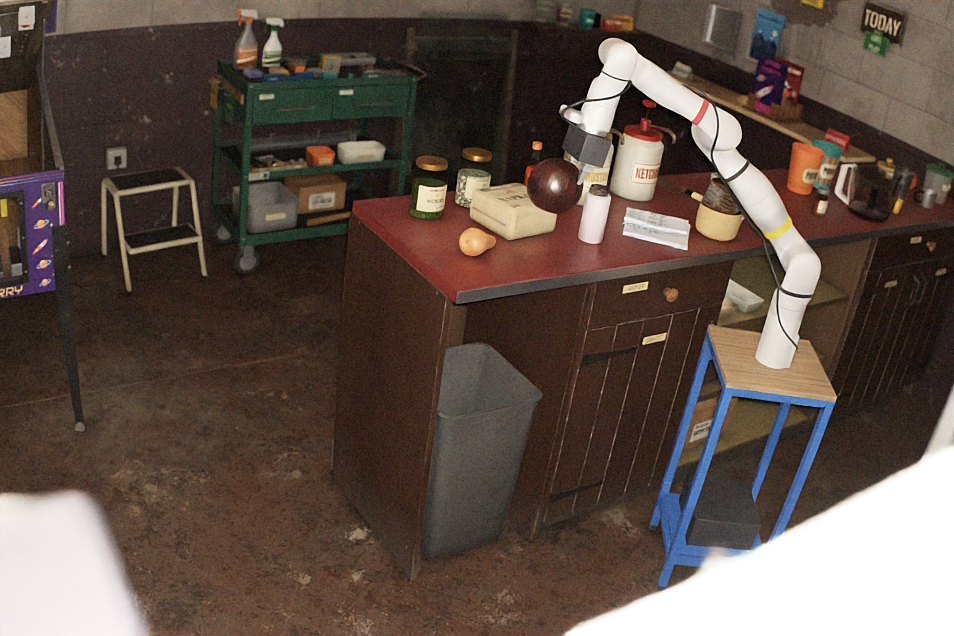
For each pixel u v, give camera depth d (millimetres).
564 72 4966
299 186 4092
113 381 3063
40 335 3234
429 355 2168
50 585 307
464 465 2412
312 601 2337
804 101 4158
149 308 3553
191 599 2250
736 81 4501
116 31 3503
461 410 2719
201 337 3424
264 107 3566
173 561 2361
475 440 2384
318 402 3172
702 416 3005
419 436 2278
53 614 294
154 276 3799
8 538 322
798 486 2374
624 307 2383
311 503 2695
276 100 3581
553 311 2432
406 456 2359
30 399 2869
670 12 4795
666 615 363
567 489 2629
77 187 3740
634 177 2682
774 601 378
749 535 2518
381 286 2328
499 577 2539
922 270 3308
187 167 4020
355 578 2445
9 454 2592
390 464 2450
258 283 3883
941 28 3415
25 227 2368
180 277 3826
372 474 2564
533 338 2527
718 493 2613
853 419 3593
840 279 3140
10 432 2689
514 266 2175
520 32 4679
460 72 4603
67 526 338
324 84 3668
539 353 2514
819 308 3243
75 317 3395
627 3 4965
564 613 2443
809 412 3349
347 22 4118
